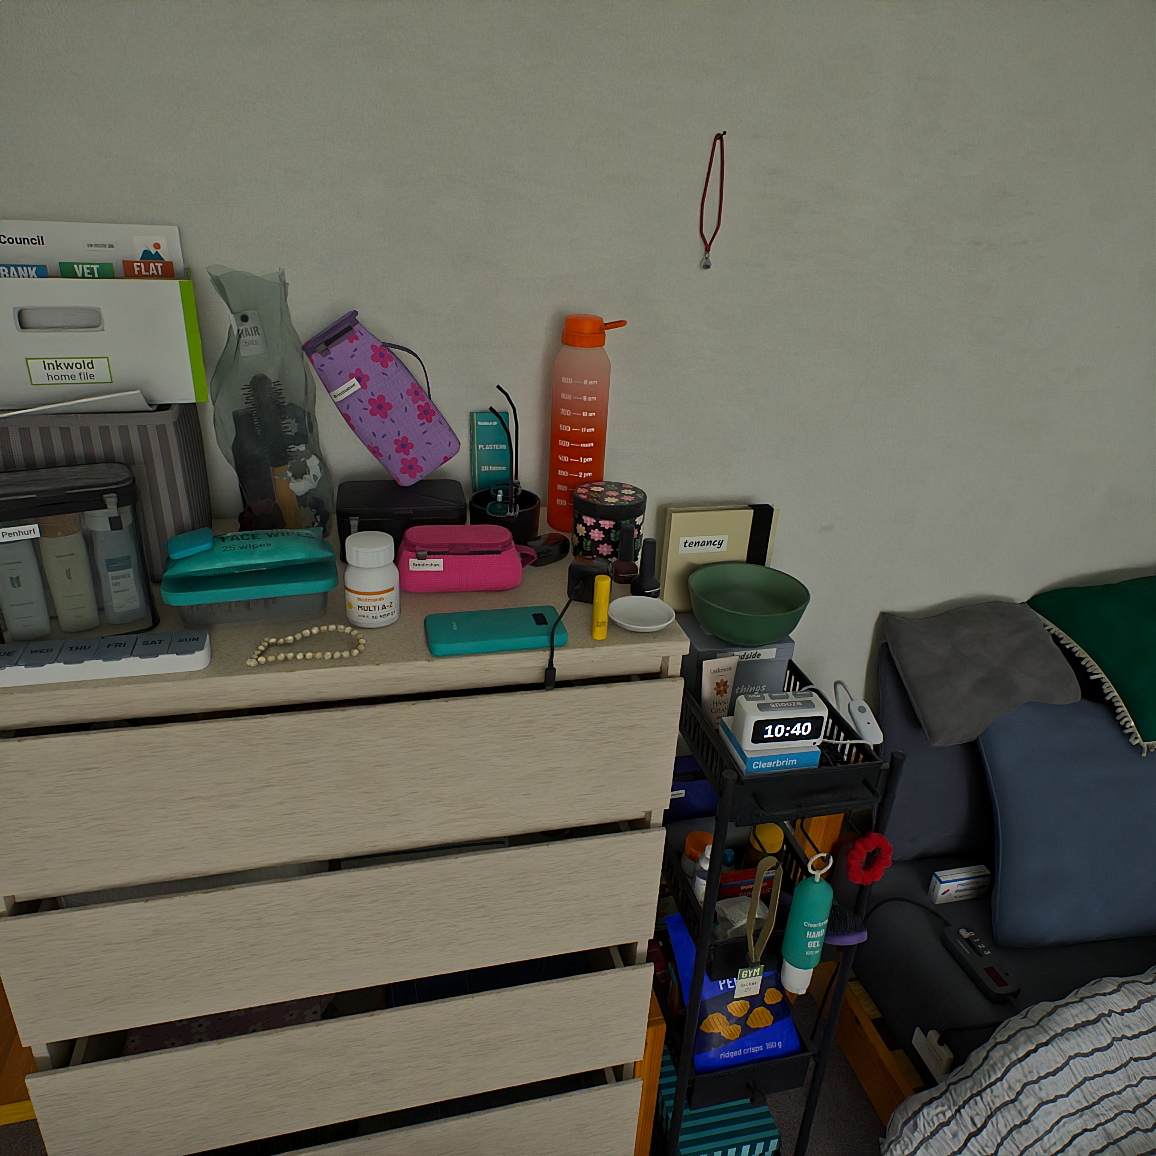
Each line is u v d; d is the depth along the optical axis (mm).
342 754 869
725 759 1080
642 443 1266
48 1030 925
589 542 1061
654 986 1392
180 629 875
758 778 1033
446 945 1015
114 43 925
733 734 1072
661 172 1113
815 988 1600
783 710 1032
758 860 1307
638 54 1049
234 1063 992
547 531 1161
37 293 831
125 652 789
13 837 820
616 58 1045
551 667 878
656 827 1040
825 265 1219
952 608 1548
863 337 1280
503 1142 1161
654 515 1321
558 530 1162
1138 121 1242
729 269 1188
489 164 1060
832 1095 1658
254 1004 981
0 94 921
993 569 1532
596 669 944
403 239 1072
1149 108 1237
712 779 1125
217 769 842
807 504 1380
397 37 983
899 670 1444
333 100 993
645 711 939
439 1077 1088
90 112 945
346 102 997
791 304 1231
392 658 847
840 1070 1705
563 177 1087
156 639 812
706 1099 1286
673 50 1057
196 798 850
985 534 1494
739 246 1178
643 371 1220
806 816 1081
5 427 853
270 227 1032
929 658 1413
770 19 1068
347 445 1163
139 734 806
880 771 1079
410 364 1138
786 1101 1642
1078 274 1323
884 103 1144
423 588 965
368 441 1029
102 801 826
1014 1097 1114
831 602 1476
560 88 1044
